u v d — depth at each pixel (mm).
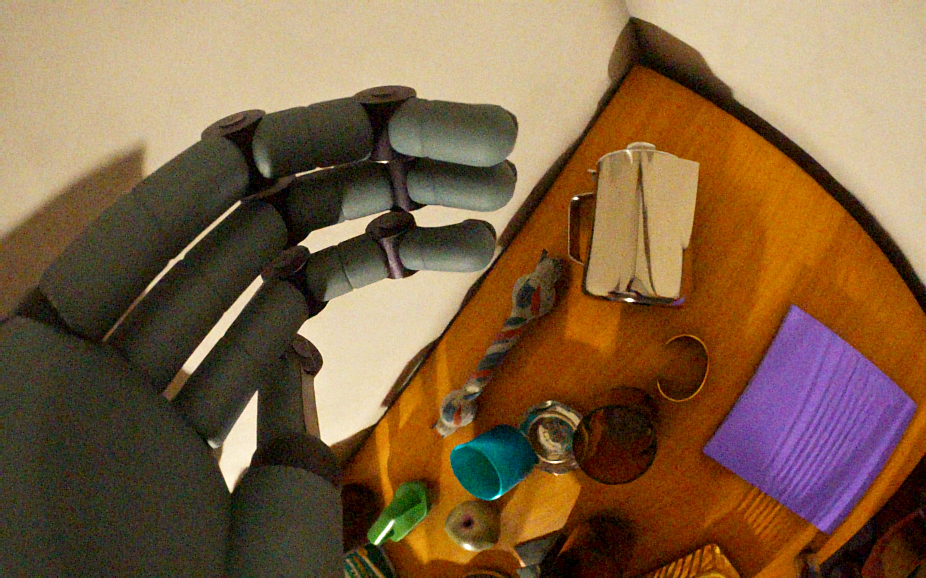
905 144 80
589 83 311
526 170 349
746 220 265
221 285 64
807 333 217
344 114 64
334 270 91
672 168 245
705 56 240
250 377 71
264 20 120
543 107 296
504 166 80
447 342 474
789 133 225
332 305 296
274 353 79
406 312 386
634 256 248
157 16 83
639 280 244
